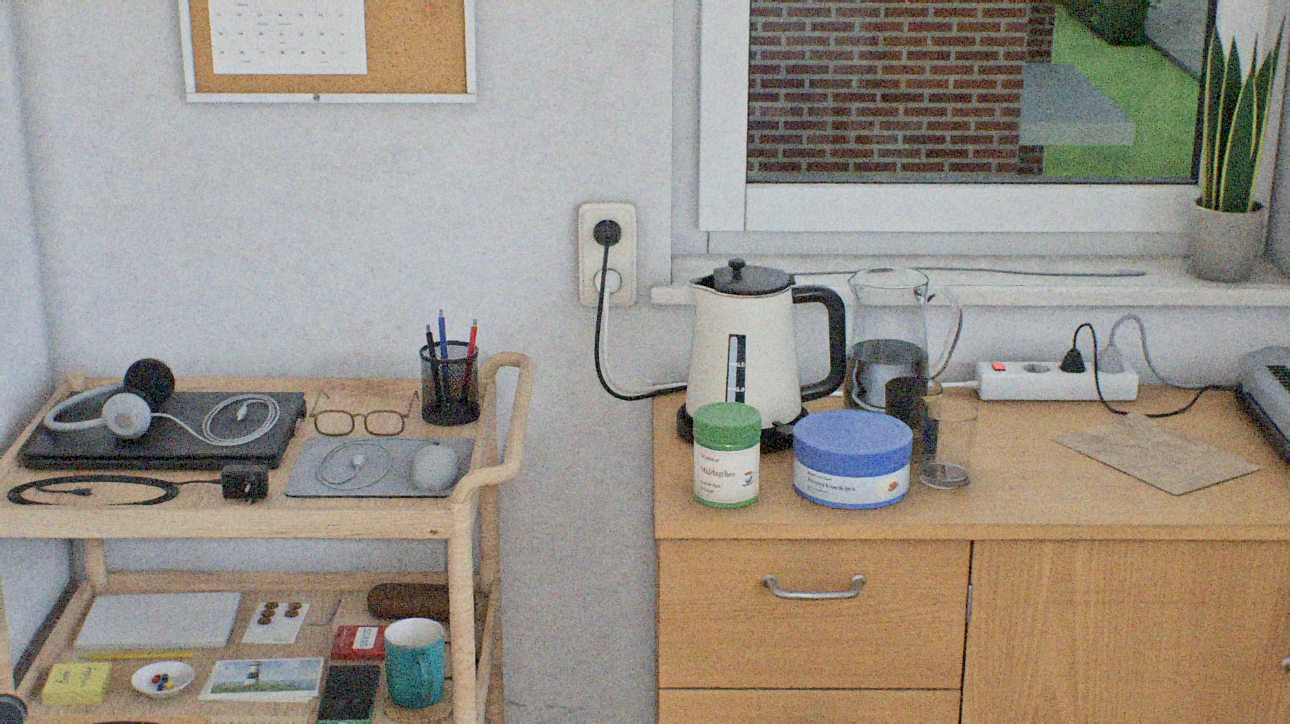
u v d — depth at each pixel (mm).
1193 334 2768
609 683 2967
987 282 2752
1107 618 2380
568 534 2878
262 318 2759
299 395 2674
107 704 2542
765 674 2407
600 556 2891
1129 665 2403
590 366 2784
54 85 2640
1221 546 2346
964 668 2407
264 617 2764
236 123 2659
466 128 2662
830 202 2834
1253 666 2404
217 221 2708
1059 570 2357
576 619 2928
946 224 2846
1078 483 2438
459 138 2666
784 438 2527
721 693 2417
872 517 2340
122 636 2699
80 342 2771
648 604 2919
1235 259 2733
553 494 2855
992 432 2597
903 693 2417
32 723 1845
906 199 2833
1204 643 2392
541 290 2744
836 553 2349
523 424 2473
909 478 2451
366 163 2679
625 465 2839
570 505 2861
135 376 2611
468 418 2645
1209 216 2724
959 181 2847
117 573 2855
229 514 2330
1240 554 2349
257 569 2898
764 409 2514
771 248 2879
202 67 2621
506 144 2669
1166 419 2643
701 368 2529
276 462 2486
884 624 2383
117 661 2650
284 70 2620
